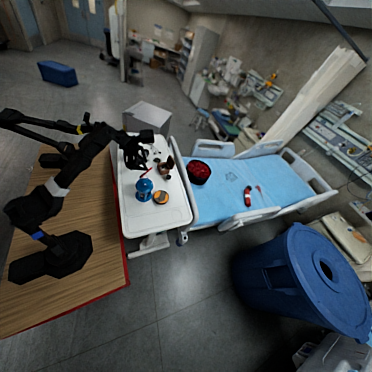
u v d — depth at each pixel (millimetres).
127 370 866
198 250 1547
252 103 2872
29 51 3478
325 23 1696
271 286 1009
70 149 848
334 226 1421
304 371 740
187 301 1217
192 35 4717
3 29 2974
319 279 849
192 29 5513
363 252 1297
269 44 2451
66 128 734
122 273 646
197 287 1312
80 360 830
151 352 953
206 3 3379
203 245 1603
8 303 471
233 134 2956
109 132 369
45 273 552
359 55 1359
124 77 3968
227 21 3496
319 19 1690
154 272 1281
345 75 1434
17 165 1496
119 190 760
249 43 2872
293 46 2079
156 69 6331
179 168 1077
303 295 779
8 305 469
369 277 1215
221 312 1240
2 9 2805
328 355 783
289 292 841
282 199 1608
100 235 718
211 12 4083
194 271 1395
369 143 1366
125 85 3942
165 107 3795
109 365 856
